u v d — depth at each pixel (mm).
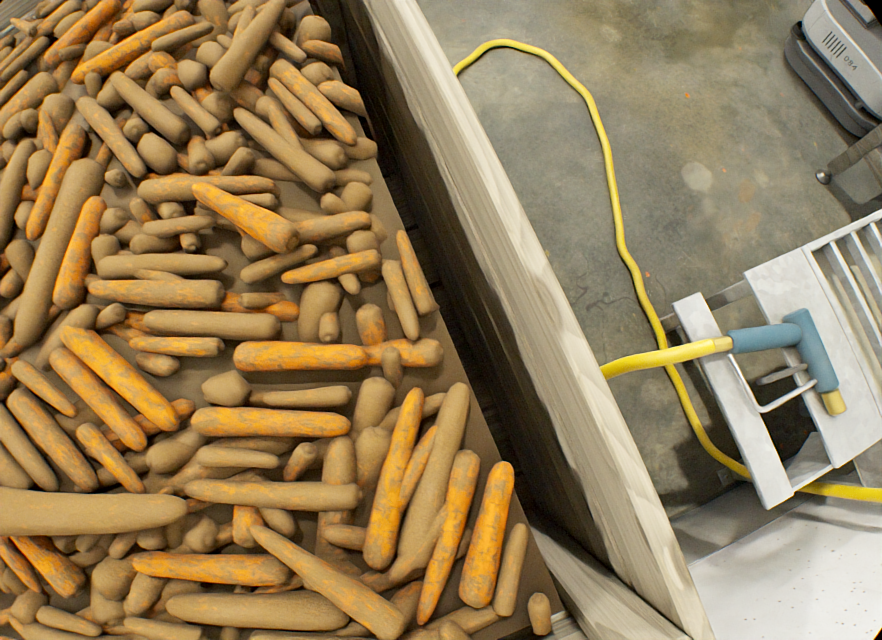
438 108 474
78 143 518
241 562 413
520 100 1289
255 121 509
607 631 388
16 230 518
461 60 1321
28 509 384
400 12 464
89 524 384
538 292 398
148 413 439
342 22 894
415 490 430
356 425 449
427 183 717
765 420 1094
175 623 405
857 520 665
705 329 623
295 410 446
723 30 1341
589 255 1190
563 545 651
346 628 414
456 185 533
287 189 518
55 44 545
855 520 668
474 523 442
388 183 1095
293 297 492
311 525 444
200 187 464
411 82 546
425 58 450
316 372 475
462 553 430
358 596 382
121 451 461
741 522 876
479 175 428
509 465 430
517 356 572
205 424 435
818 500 804
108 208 519
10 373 467
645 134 1261
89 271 496
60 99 533
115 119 545
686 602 342
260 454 431
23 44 547
